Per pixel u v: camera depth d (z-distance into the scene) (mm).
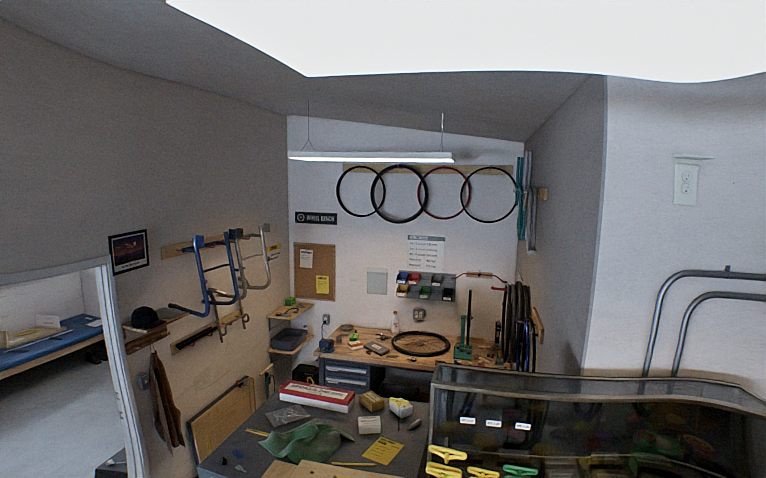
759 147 1108
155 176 2565
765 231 1135
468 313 3544
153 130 2497
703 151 1139
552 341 1890
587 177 1413
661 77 504
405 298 4315
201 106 2964
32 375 4608
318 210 4392
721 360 1213
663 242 1214
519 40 444
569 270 1631
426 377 4392
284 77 2298
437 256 4165
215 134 3168
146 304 2536
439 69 584
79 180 1939
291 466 1344
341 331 4317
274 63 1961
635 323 1270
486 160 3922
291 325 4675
